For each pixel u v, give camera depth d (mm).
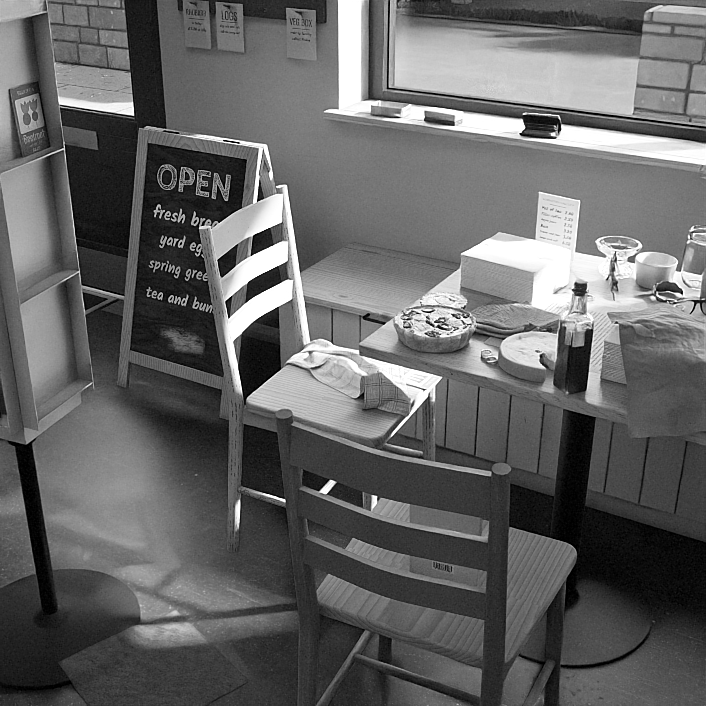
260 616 2409
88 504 2817
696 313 2145
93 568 2569
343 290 3003
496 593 1501
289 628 2372
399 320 2027
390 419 2331
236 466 2503
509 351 1921
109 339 3754
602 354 1972
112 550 2634
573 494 2275
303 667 1780
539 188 2970
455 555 1496
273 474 2951
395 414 2351
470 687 2205
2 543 2660
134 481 2919
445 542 1492
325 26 3124
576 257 2435
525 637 1698
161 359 3319
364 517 1532
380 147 3187
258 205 2464
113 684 2211
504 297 2214
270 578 2534
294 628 2372
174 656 2287
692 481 2587
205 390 3404
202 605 2444
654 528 2716
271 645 2322
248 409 2412
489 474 1408
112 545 2653
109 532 2703
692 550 2631
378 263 3195
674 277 2323
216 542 2664
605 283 2291
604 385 1861
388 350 1990
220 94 3422
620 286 2276
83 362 2122
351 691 2195
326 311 2979
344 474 1503
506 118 3102
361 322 2929
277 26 3210
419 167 3144
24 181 1886
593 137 2902
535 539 1929
